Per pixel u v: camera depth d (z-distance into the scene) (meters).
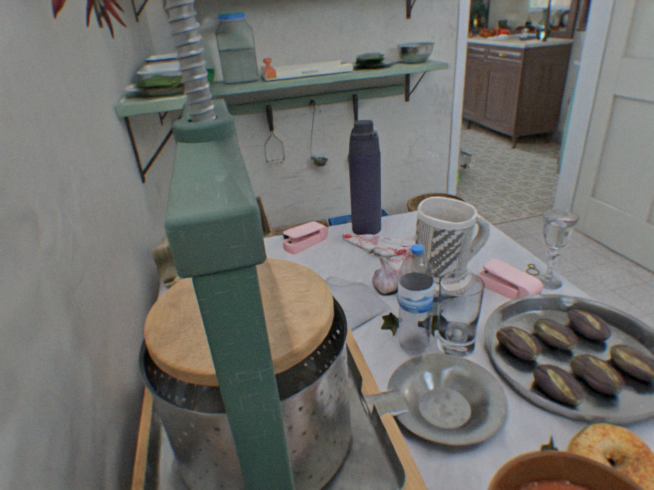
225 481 0.402
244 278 0.232
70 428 0.431
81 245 0.556
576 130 2.603
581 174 2.571
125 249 0.766
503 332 0.663
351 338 0.649
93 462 0.469
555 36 3.931
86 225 0.589
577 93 2.544
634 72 2.132
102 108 0.784
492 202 3.153
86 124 0.671
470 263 0.881
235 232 0.217
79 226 0.562
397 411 0.530
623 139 2.278
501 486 0.416
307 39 1.892
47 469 0.373
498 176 3.577
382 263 0.801
